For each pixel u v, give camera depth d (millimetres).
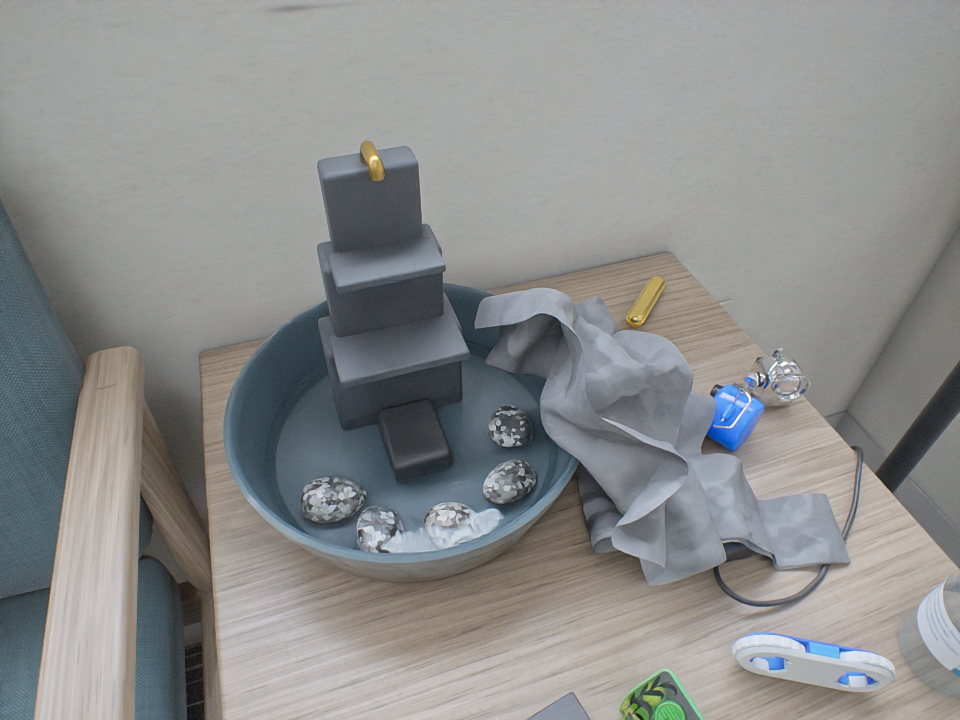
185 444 674
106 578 352
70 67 412
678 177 648
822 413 1129
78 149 447
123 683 317
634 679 395
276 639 411
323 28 448
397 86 493
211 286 558
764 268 795
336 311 439
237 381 465
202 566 578
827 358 1001
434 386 508
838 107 654
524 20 490
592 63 533
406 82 493
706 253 740
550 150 577
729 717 380
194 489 726
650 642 411
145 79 432
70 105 427
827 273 847
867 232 815
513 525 385
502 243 632
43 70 408
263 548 456
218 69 443
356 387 480
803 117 648
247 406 469
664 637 414
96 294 526
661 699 351
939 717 378
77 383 449
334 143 507
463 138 541
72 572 354
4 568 478
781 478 501
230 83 452
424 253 419
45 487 453
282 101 472
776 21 562
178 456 683
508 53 504
